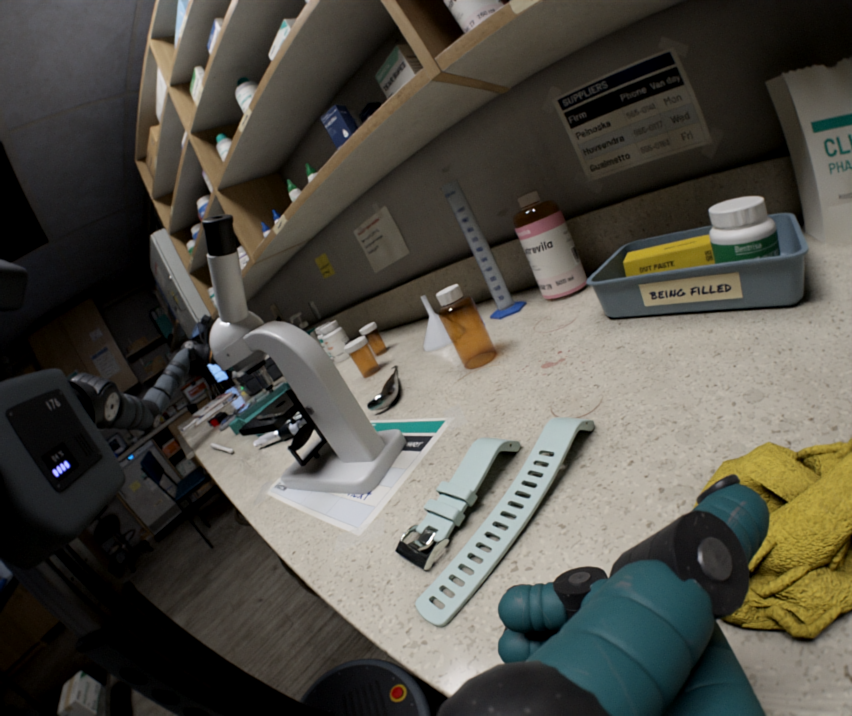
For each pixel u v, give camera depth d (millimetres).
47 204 1173
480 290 710
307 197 580
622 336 310
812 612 53
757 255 209
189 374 3454
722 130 312
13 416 236
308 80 526
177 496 1965
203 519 2357
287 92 530
